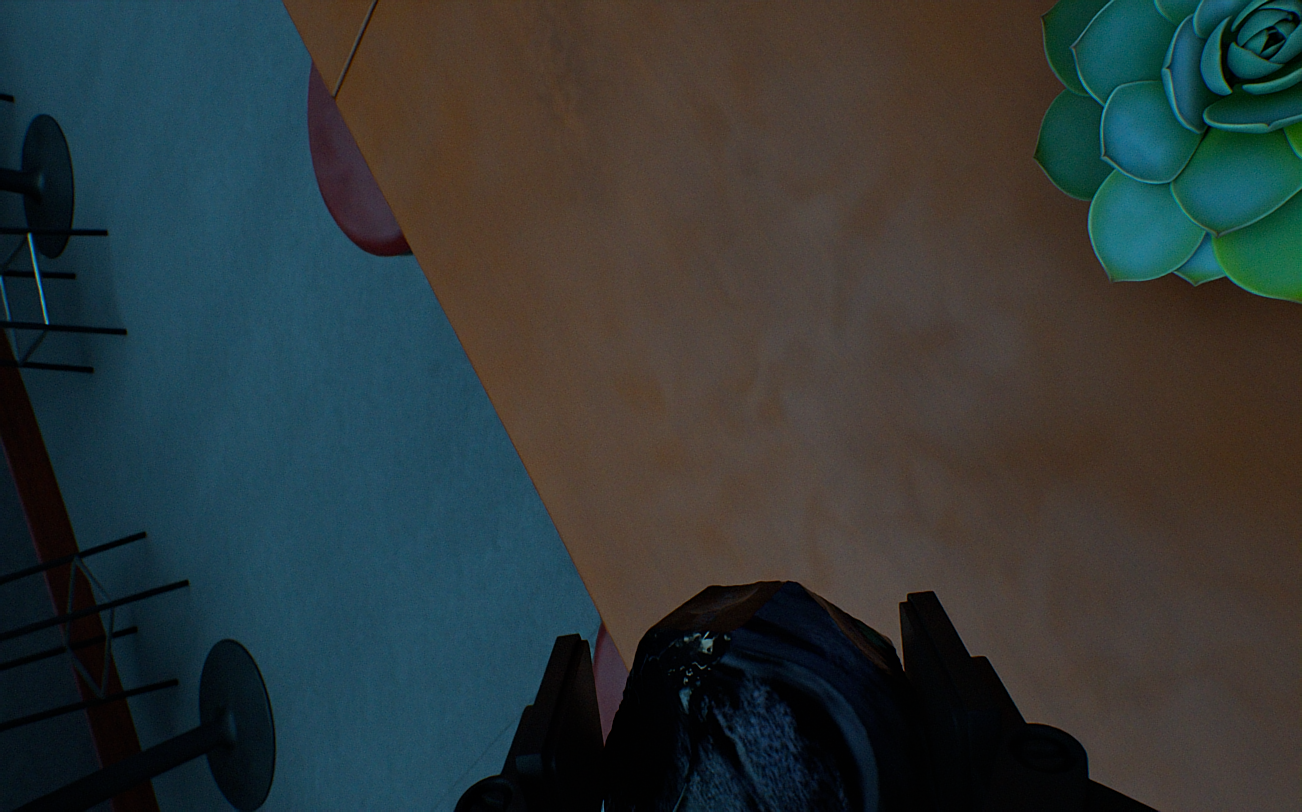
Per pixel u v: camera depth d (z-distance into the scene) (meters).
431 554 2.171
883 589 0.399
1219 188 0.242
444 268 0.582
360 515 2.351
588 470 0.510
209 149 2.742
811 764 0.139
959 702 0.126
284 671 2.634
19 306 3.811
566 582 1.883
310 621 2.531
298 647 2.578
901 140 0.383
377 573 2.316
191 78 2.786
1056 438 0.351
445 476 2.122
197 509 2.926
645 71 0.468
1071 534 0.349
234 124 2.639
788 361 0.423
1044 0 0.345
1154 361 0.328
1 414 3.696
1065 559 0.351
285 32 2.440
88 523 3.502
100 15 3.152
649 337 0.476
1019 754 0.118
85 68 3.259
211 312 2.794
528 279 0.533
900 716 0.141
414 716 2.246
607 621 0.507
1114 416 0.337
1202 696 0.326
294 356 2.509
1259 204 0.234
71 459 3.573
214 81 2.698
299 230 2.455
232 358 2.728
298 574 2.558
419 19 0.582
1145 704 0.337
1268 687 0.315
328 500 2.442
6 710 3.105
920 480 0.386
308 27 0.663
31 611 3.330
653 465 0.479
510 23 0.530
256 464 2.673
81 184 3.354
